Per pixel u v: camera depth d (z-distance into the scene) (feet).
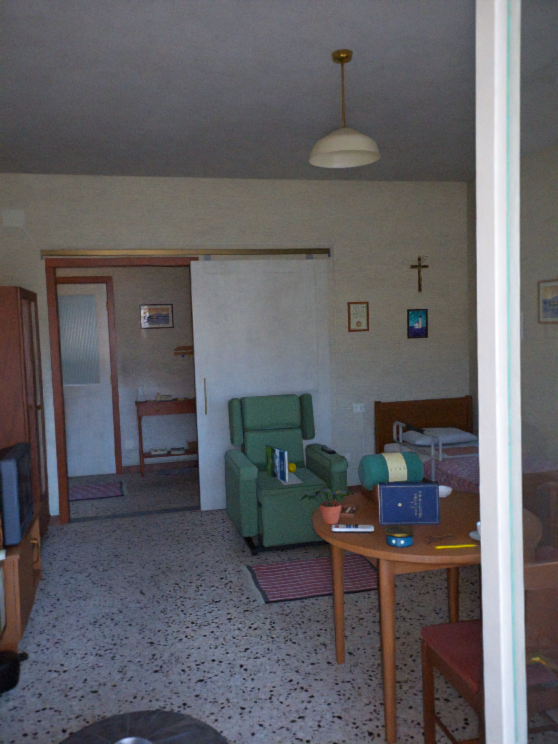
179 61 10.157
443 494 10.086
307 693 9.305
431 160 17.065
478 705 6.649
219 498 18.499
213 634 11.138
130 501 19.769
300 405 17.226
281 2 8.426
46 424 17.528
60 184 17.253
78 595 12.984
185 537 16.229
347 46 9.822
